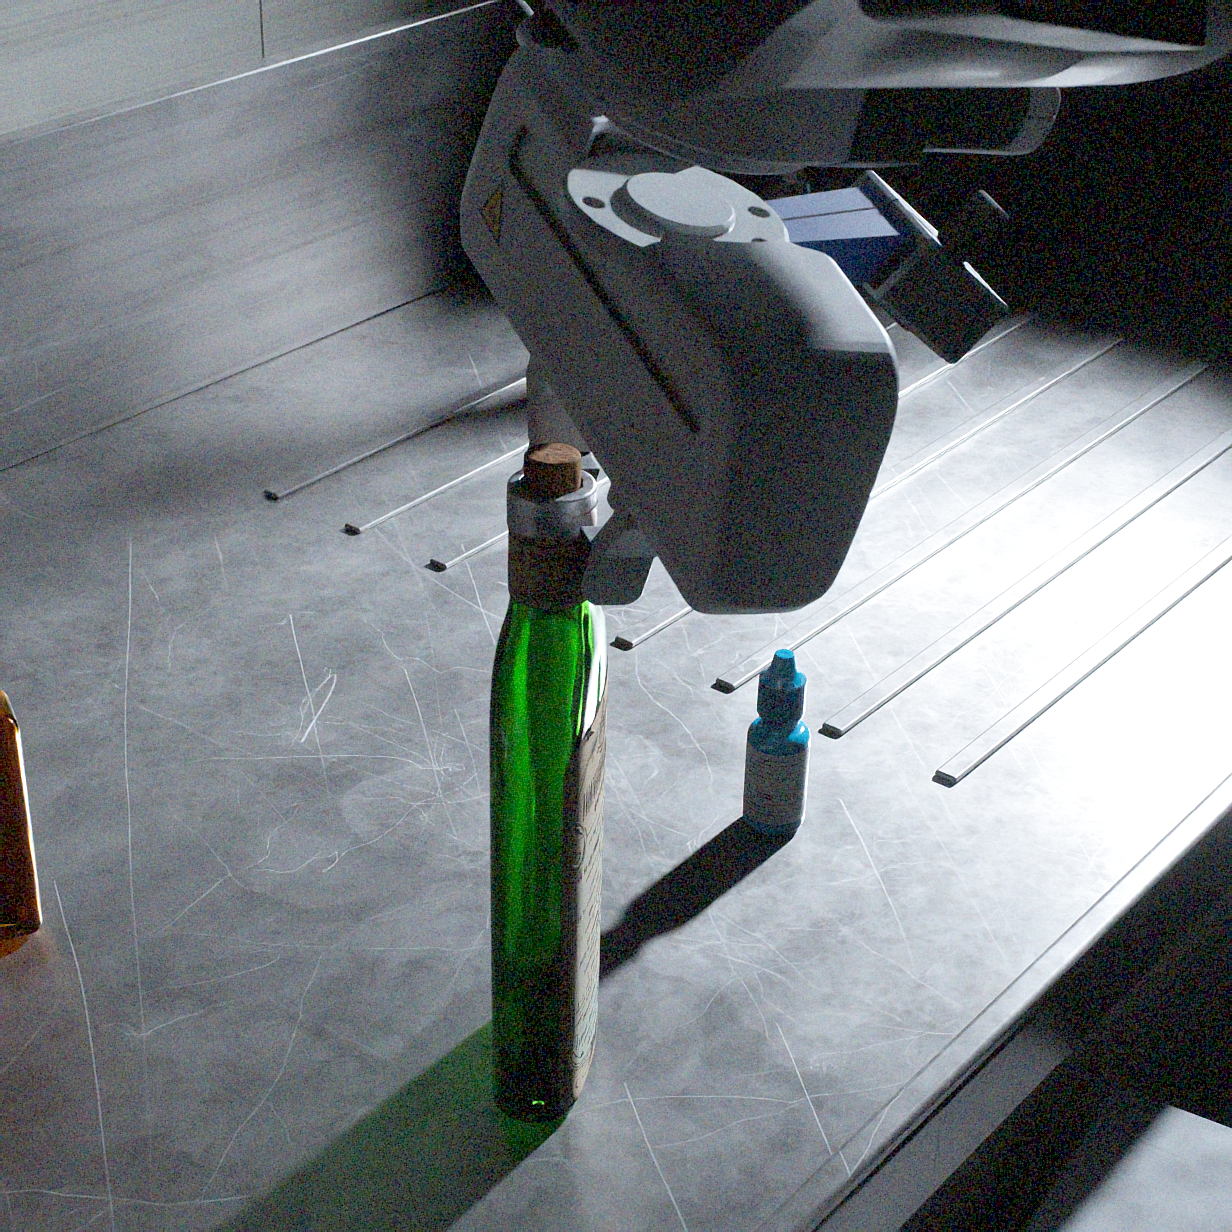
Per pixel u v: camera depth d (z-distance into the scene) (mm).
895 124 585
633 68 448
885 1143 734
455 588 1054
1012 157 1599
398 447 1180
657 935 836
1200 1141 880
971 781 927
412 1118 750
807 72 450
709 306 567
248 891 853
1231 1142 880
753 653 1010
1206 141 1805
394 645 1009
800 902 855
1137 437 1211
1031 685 992
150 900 847
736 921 844
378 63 1262
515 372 1264
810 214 648
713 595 581
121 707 960
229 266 1223
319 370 1261
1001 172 1573
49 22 1097
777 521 574
